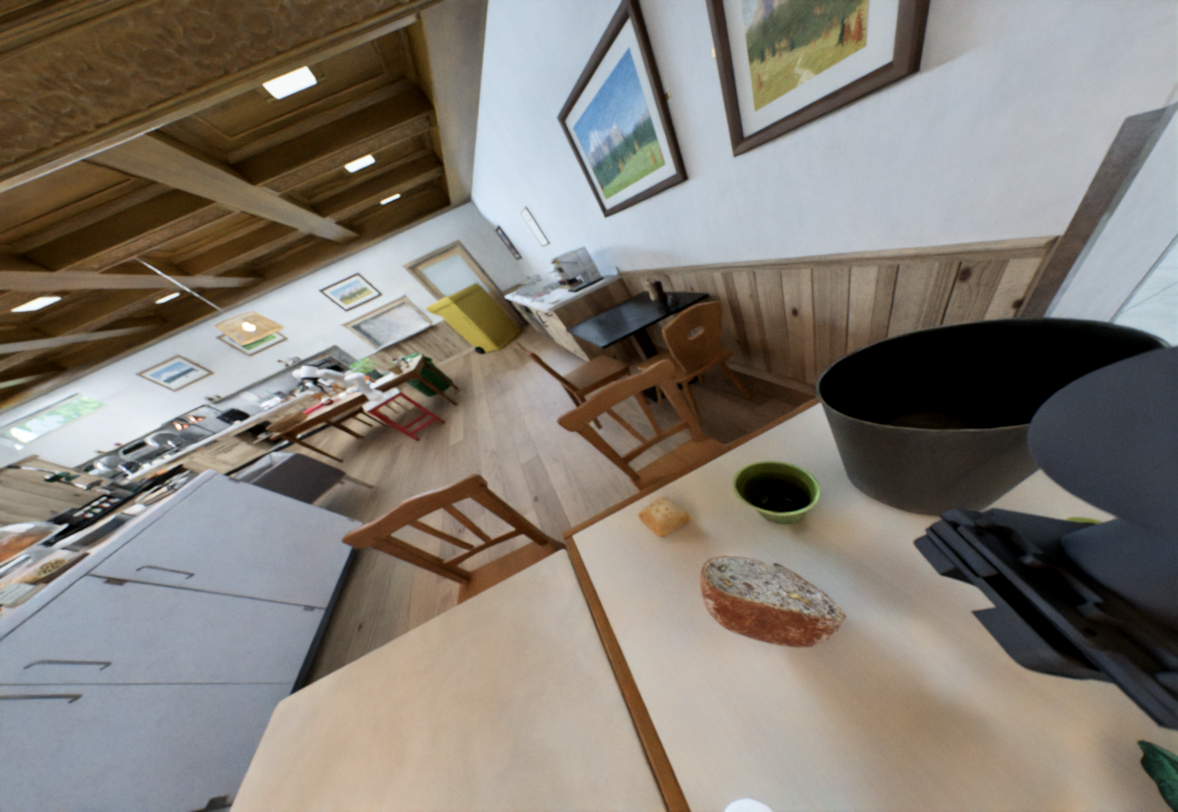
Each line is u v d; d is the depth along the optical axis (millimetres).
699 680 387
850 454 401
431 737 458
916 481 363
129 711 951
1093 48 479
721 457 667
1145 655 89
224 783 990
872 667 341
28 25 789
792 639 348
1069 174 573
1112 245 656
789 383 1690
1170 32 432
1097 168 547
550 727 414
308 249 4349
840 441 396
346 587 1784
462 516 883
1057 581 109
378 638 1408
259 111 1832
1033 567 113
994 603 113
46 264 2064
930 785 272
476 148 2948
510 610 576
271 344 5023
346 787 448
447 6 1353
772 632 350
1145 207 614
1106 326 294
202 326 4628
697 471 661
